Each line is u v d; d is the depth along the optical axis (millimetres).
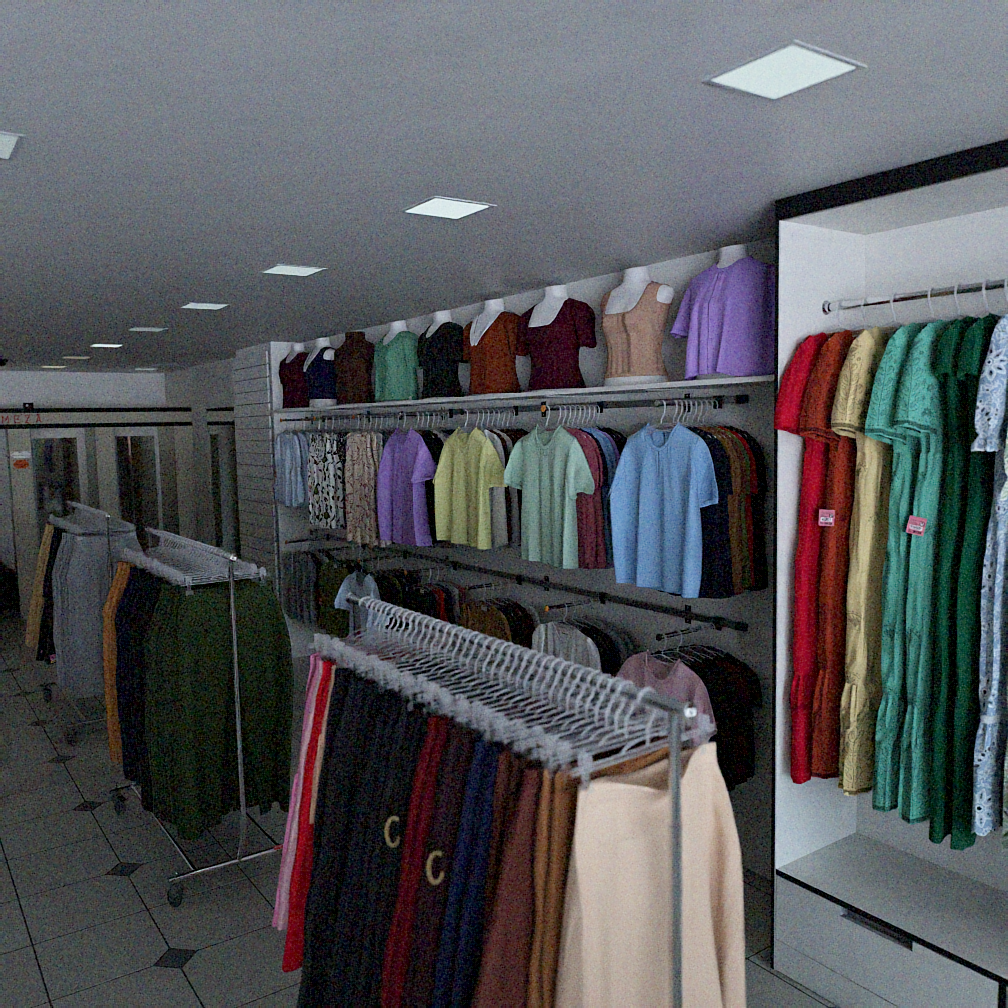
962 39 1645
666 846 1606
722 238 3398
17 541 8889
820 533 2875
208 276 3998
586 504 3942
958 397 2451
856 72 1791
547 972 1549
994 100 1967
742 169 2468
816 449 2846
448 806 1766
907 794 2607
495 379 4583
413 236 3248
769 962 3070
